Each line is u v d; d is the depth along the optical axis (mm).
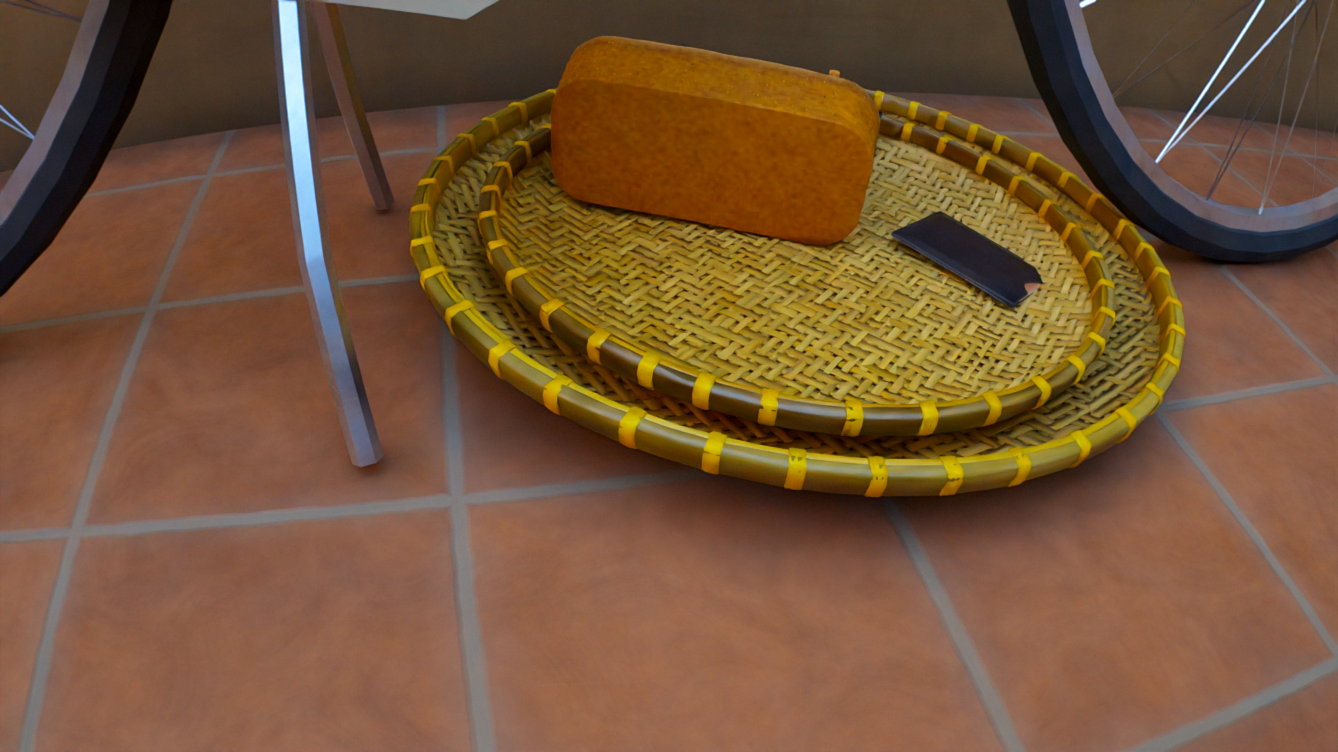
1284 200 799
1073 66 510
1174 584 396
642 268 568
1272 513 435
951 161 702
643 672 354
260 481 421
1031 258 615
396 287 560
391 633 360
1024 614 382
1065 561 408
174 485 414
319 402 470
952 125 735
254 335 514
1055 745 328
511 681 347
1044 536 420
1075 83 516
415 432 457
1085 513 433
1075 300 588
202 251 589
